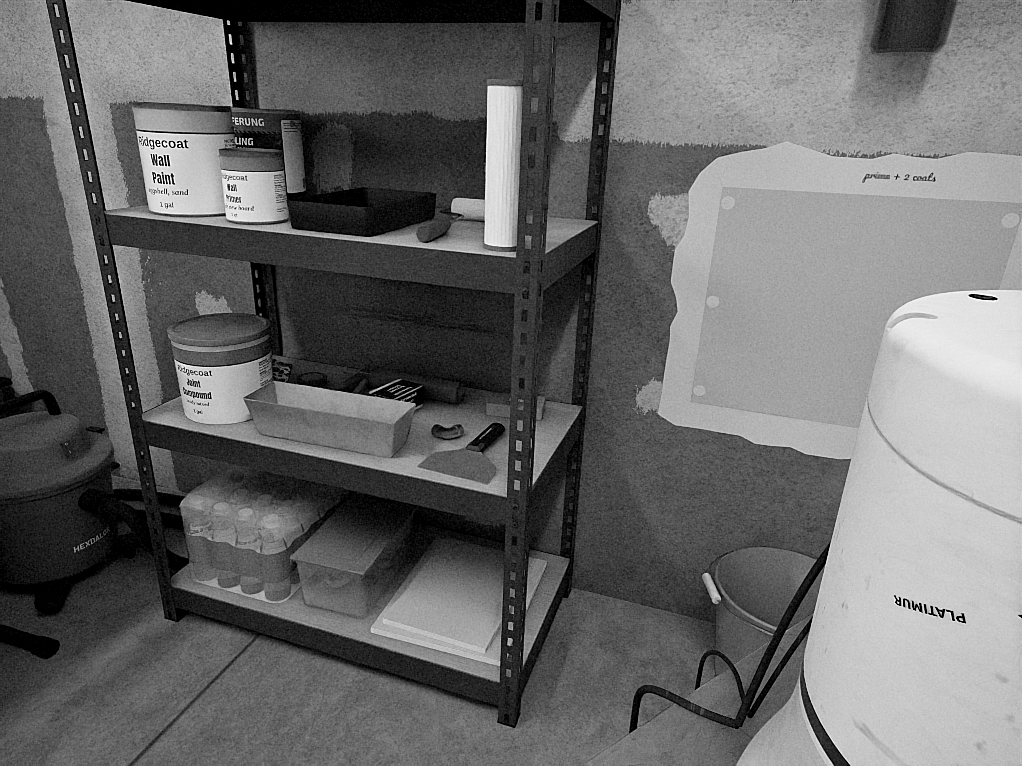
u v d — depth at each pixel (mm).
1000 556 206
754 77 1274
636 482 1636
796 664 477
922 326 238
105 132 1803
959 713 225
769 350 1428
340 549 1529
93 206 1291
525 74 954
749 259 1380
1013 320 247
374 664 1467
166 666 1513
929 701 233
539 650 1524
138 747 1327
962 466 212
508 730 1384
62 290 2049
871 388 265
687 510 1617
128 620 1642
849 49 1213
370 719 1398
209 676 1490
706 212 1378
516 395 1130
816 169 1290
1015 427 197
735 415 1500
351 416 1299
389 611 1511
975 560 212
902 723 243
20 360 2216
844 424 1429
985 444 205
